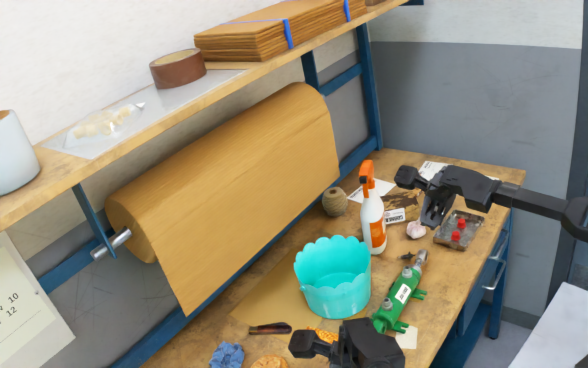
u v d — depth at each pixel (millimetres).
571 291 1021
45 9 738
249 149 906
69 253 871
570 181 1400
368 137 1744
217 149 871
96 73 847
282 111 990
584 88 1220
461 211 1269
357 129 1667
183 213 794
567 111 1290
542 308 1740
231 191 876
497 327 1792
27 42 726
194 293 847
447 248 1178
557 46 1210
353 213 1414
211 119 1108
